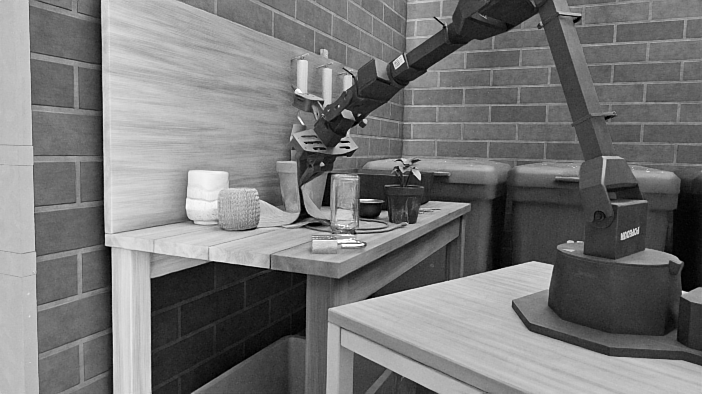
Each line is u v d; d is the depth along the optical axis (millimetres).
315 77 1456
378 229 965
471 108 2164
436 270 1728
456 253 1466
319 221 986
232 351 1217
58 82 776
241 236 855
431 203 1468
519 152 2096
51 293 785
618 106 1939
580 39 1977
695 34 1825
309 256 710
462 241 1467
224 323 1183
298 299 1499
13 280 749
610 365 465
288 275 1438
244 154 1168
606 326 527
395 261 948
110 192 840
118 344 870
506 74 2097
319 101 951
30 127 740
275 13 1305
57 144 780
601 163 555
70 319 817
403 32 2225
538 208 1567
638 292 518
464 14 657
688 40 1834
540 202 1555
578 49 609
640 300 518
